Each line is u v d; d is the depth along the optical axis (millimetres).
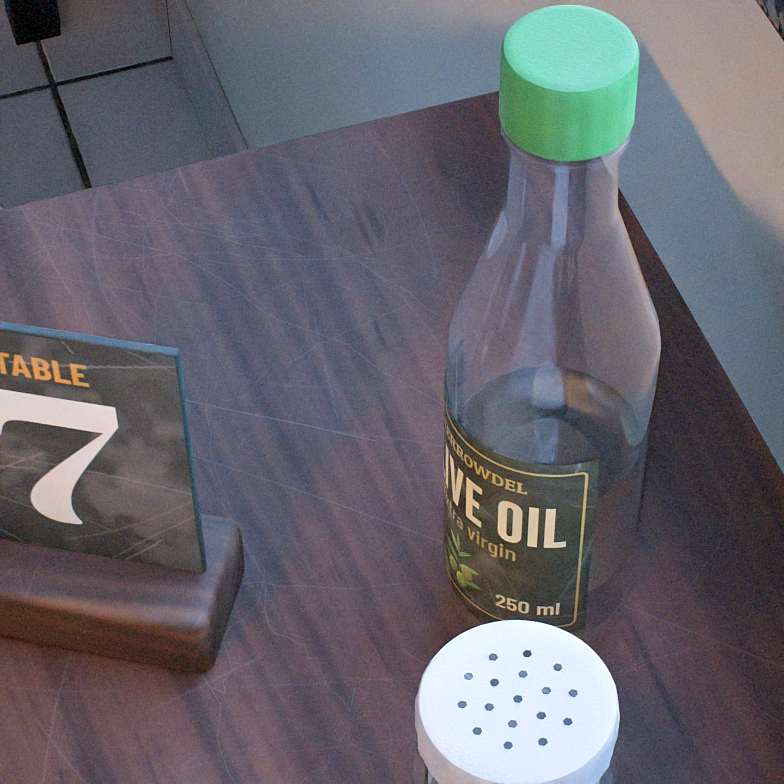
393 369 680
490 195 726
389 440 662
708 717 600
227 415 669
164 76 1887
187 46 1808
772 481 651
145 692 608
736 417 666
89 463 579
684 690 606
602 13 492
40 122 1854
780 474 652
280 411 670
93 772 592
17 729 600
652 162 853
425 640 617
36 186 1806
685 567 632
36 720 602
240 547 620
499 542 578
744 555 634
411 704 604
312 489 651
